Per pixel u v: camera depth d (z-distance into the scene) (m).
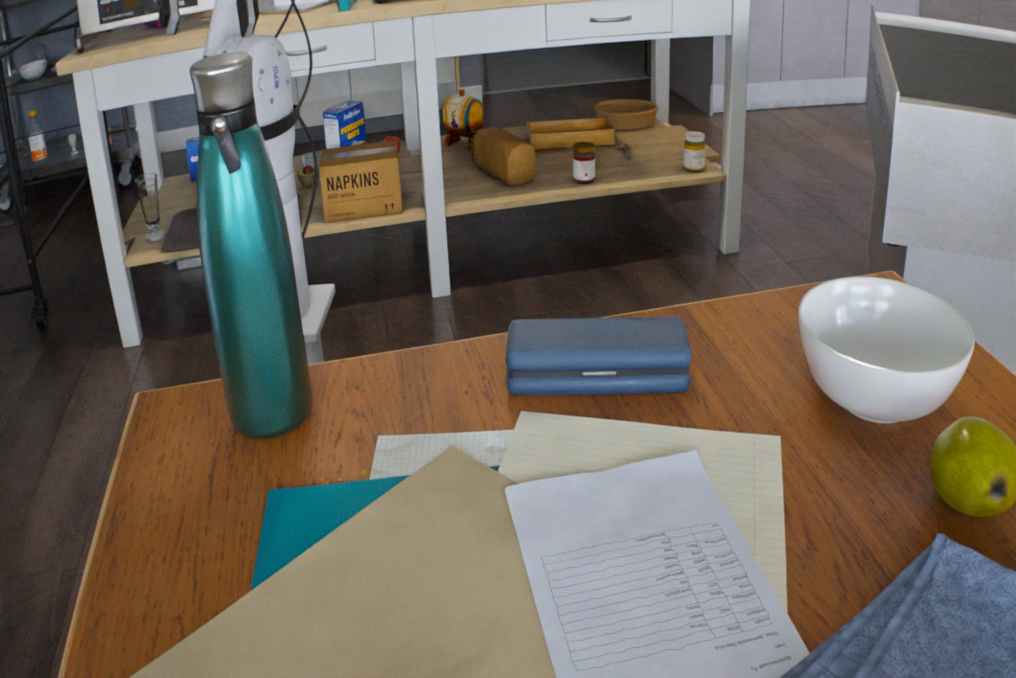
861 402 0.615
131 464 0.641
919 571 0.492
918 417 0.616
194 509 0.594
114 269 2.362
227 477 0.626
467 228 3.094
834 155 3.673
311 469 0.632
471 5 2.298
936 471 0.543
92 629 0.492
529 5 2.336
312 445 0.658
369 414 0.692
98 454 1.999
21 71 3.473
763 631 0.479
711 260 2.788
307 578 0.533
